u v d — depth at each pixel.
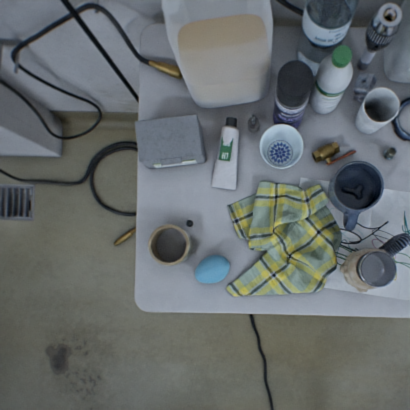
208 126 0.898
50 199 1.668
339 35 0.737
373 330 1.652
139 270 0.890
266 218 0.878
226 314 1.655
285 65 0.701
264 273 0.875
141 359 1.652
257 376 1.649
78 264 1.661
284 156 0.884
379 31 0.728
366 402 1.645
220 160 0.873
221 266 0.835
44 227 1.665
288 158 0.884
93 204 1.667
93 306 1.657
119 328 1.655
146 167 0.896
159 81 0.900
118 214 1.659
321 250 0.864
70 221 1.665
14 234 1.665
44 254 1.663
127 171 1.670
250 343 1.652
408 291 0.888
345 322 1.653
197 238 0.892
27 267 1.662
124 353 1.652
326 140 0.896
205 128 0.897
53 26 0.931
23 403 1.649
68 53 1.121
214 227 0.892
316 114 0.898
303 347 1.651
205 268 0.834
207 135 0.897
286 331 1.653
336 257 0.868
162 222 0.893
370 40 0.765
